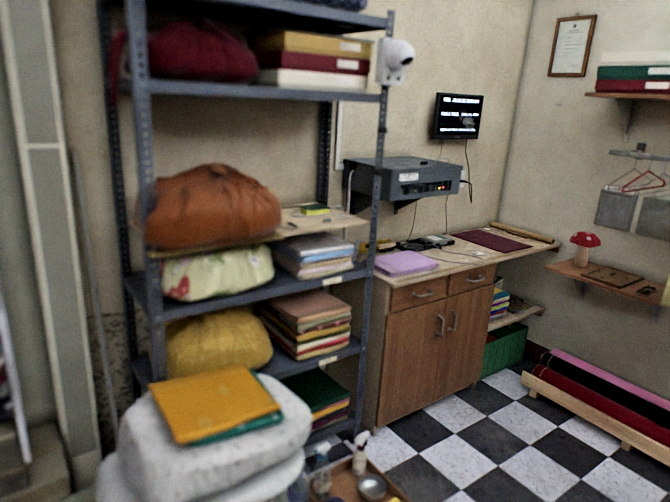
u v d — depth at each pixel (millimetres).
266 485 1374
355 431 2191
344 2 1571
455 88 2513
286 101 1957
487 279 2427
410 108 2366
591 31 2438
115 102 1321
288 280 1780
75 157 1547
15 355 1625
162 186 1452
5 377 1309
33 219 1429
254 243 1657
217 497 1309
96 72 1532
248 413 1371
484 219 2990
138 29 1215
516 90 2817
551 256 2805
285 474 1418
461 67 2495
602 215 2531
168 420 1301
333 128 2130
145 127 1291
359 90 1743
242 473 1302
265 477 1393
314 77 1622
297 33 1536
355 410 2352
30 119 1349
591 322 2665
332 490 1816
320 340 1941
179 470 1216
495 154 2871
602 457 2211
